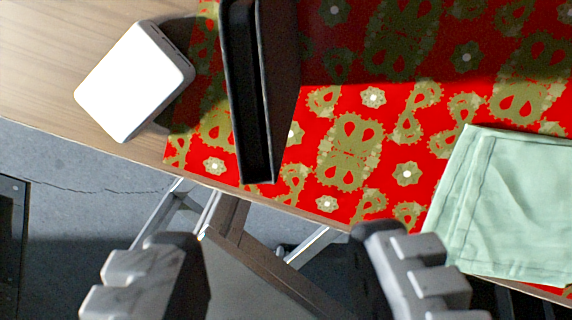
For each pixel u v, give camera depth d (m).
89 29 0.375
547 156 0.372
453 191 0.397
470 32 0.343
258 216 1.332
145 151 0.419
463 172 0.389
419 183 0.400
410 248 0.101
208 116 0.394
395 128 0.381
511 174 0.383
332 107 0.379
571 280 0.420
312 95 0.376
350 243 0.109
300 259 1.210
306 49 0.361
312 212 0.424
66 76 0.395
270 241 1.366
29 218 1.423
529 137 0.367
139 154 0.421
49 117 0.414
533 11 0.332
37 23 0.378
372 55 0.357
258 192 0.421
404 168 0.395
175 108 0.394
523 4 0.331
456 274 0.094
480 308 0.530
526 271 0.422
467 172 0.388
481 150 0.376
